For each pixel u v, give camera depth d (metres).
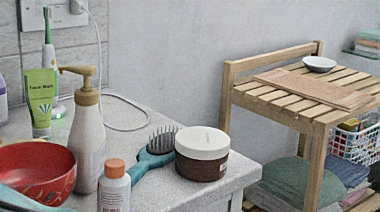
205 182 0.819
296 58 1.725
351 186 1.523
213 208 0.881
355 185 1.531
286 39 1.655
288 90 1.401
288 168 1.504
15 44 1.017
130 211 0.732
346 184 1.522
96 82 1.172
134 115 1.051
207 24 1.383
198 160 0.801
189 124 1.446
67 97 1.107
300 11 1.664
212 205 0.865
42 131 0.910
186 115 1.426
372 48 1.844
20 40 1.021
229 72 1.411
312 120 1.257
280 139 1.799
